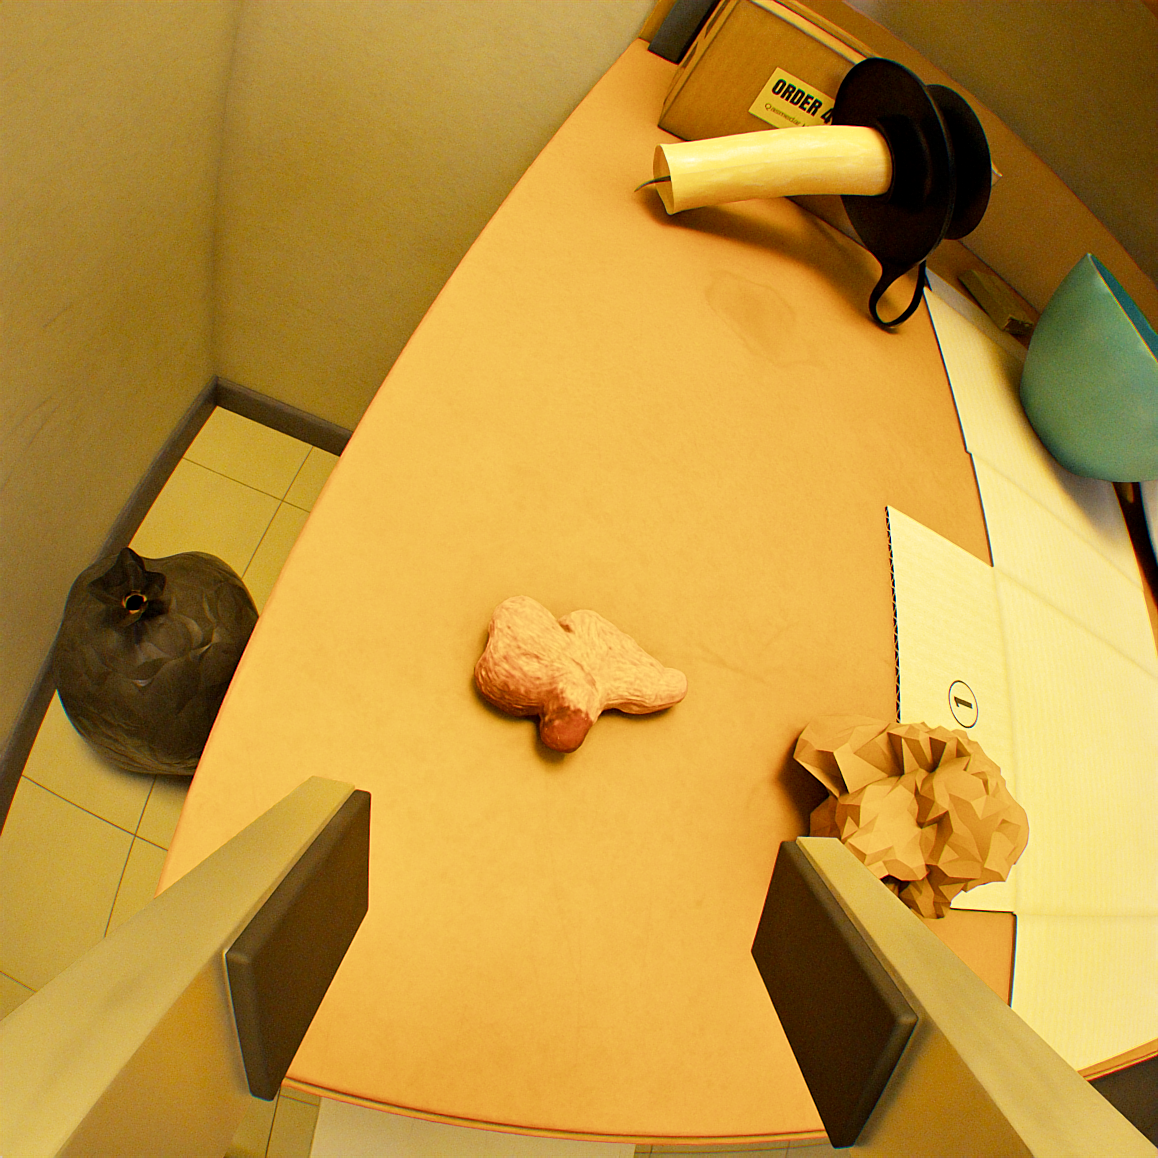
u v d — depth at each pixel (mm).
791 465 282
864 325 378
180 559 710
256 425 1122
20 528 597
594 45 527
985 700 274
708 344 295
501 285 256
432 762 169
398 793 162
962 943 216
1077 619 351
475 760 175
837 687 240
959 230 334
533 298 260
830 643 248
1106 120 432
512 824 171
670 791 195
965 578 304
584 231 296
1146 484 450
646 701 190
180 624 648
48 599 722
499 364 237
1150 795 324
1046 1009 217
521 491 217
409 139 647
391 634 179
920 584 284
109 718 631
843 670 245
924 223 331
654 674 194
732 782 205
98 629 604
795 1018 54
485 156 659
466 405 222
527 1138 792
